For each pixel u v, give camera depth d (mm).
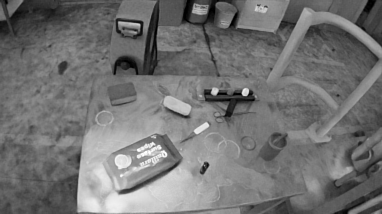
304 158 1079
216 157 718
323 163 1074
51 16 2544
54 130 1604
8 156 1380
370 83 1361
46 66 1998
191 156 707
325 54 2975
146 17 1450
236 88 927
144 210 579
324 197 948
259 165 721
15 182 1279
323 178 1016
